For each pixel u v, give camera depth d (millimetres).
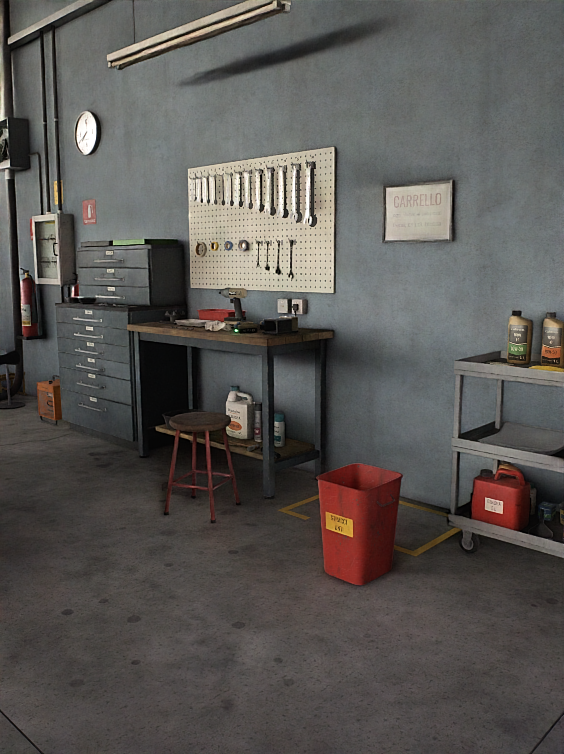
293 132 4028
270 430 3734
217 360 4752
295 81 3969
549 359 2955
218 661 2239
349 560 2768
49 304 6298
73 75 5578
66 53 5614
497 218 3227
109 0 5099
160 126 4873
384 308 3739
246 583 2793
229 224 4479
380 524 2779
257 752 1809
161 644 2340
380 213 3680
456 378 2941
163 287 4745
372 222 3723
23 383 6744
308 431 4242
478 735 1864
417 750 1810
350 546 2751
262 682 2123
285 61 4001
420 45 3385
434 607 2583
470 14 3183
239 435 4293
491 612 2538
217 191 4519
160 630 2431
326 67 3802
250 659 2250
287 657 2261
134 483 4065
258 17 3469
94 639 2368
